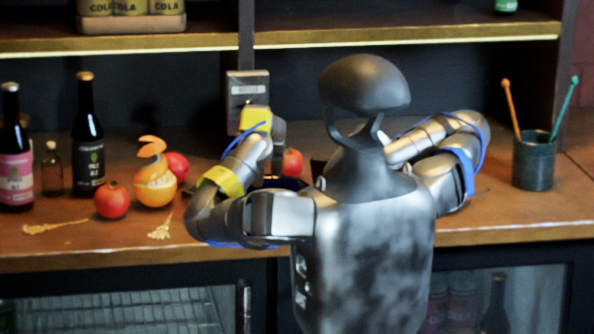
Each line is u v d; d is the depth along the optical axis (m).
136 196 2.468
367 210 1.996
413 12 2.756
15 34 2.556
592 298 2.555
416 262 2.063
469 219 2.457
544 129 2.807
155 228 2.398
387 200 2.010
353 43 2.635
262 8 2.768
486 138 2.238
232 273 2.405
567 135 2.888
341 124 2.932
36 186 2.573
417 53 2.942
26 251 2.299
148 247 2.325
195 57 2.858
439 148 2.183
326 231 1.984
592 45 3.024
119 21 2.553
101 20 2.547
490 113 3.016
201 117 2.908
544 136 2.618
